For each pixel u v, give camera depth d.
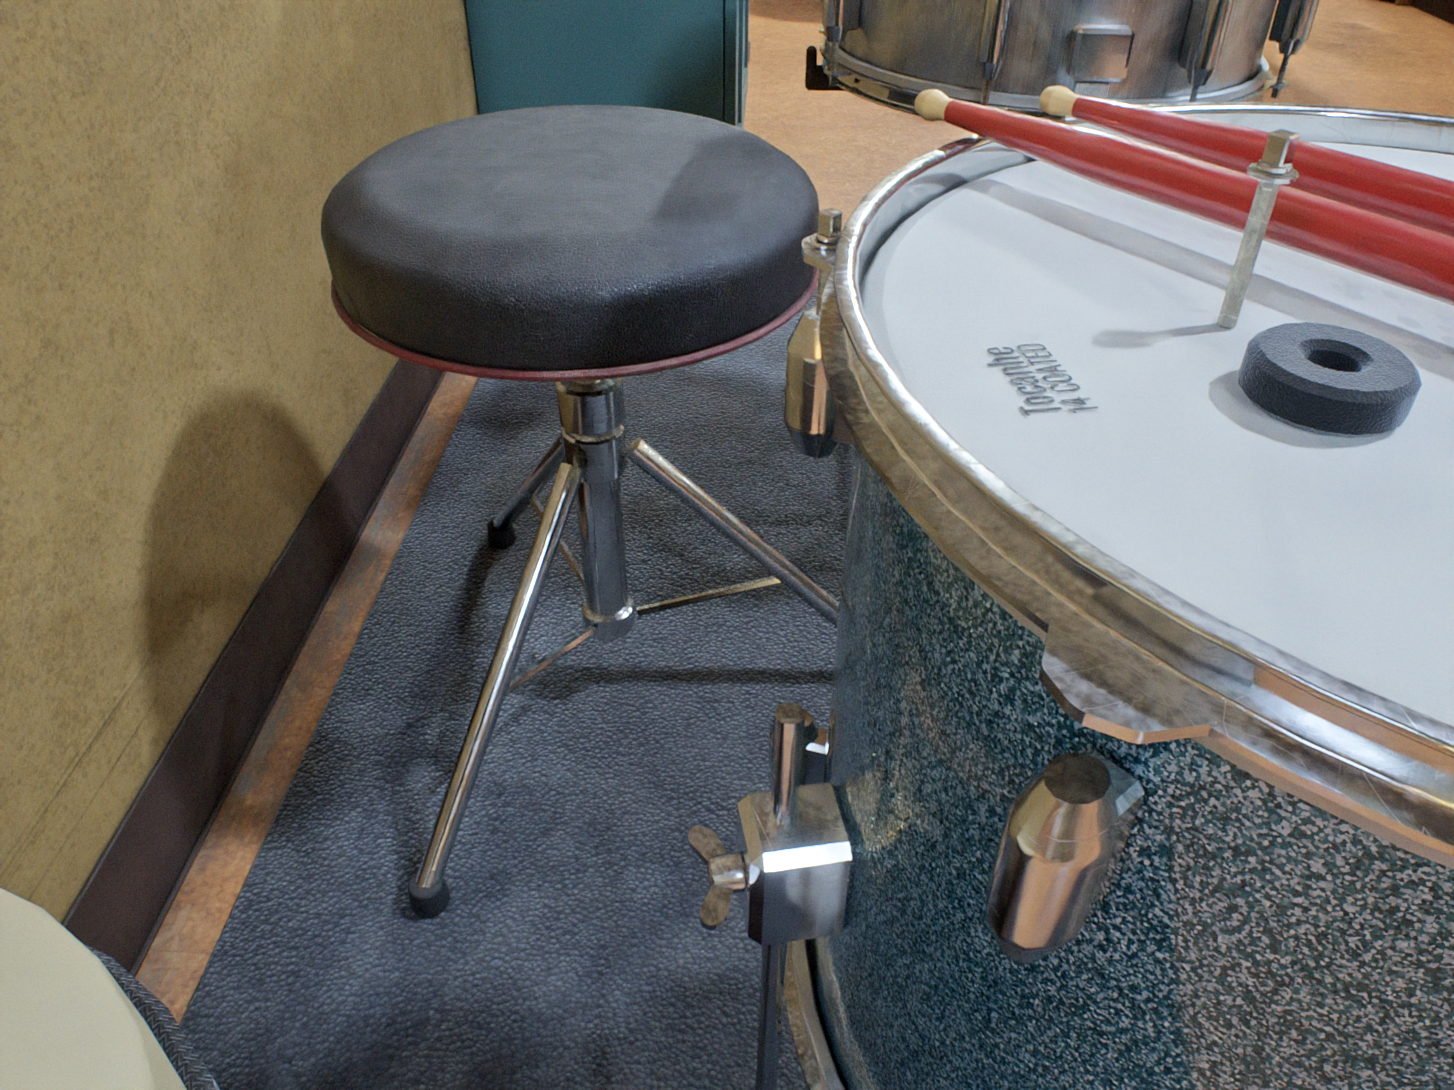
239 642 0.943
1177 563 0.201
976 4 0.754
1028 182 0.371
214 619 0.906
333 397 1.146
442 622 1.092
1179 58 0.760
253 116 0.942
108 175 0.736
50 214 0.676
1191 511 0.215
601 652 1.059
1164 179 0.317
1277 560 0.202
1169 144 0.362
